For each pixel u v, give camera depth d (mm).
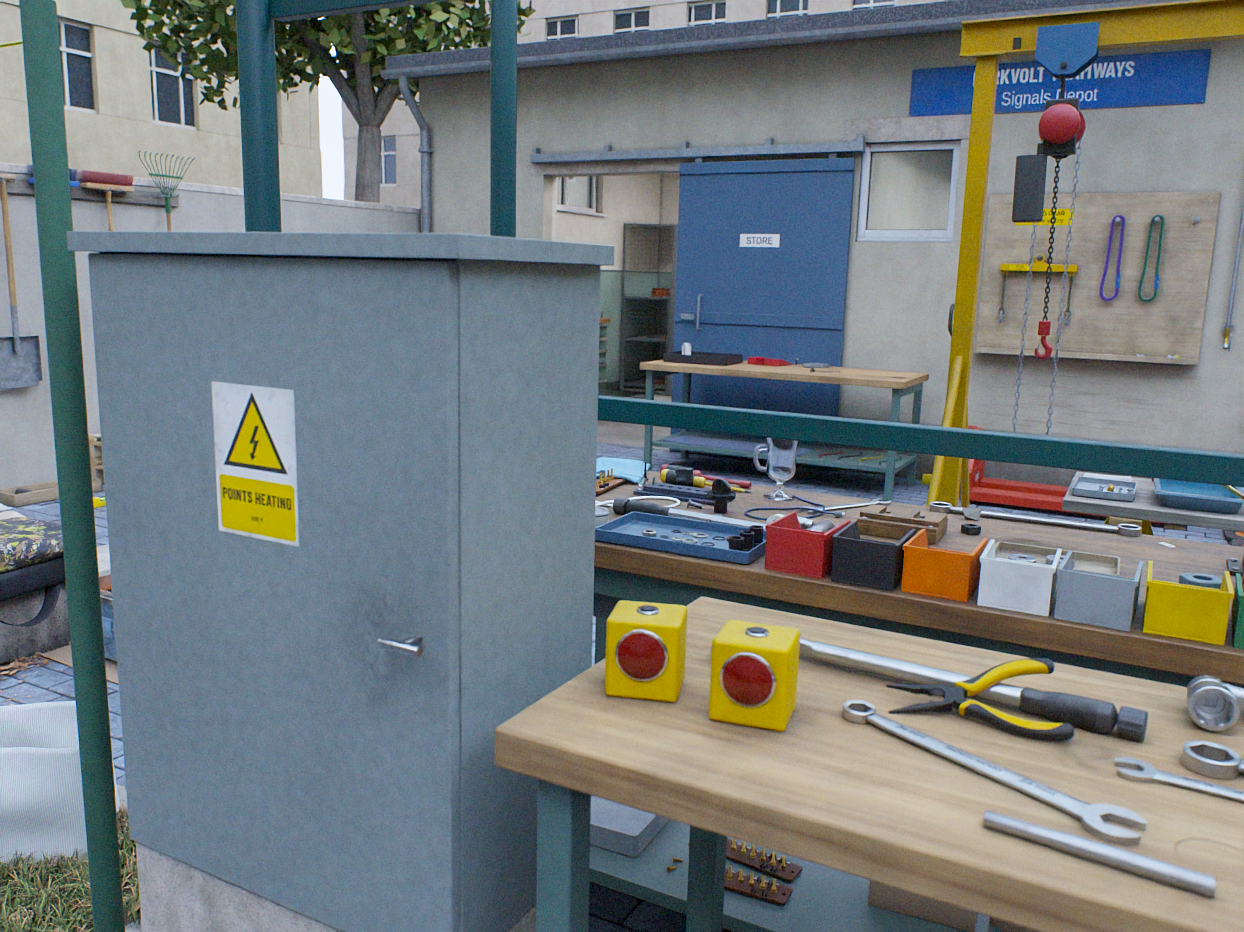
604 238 11045
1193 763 1017
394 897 1234
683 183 7410
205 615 1324
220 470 1266
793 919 1842
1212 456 1311
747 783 971
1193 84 5849
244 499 1253
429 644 1143
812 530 1808
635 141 7591
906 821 910
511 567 1217
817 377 6270
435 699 1152
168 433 1303
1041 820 918
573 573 1351
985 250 6514
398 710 1182
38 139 1366
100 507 5545
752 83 7096
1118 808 927
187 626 1345
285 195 7332
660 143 7497
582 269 1283
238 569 1279
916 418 6655
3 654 3360
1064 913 816
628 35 7219
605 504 2116
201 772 1379
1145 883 825
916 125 6611
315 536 1204
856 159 6834
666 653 1134
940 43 6471
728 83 7179
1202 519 3335
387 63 8268
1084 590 1452
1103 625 1446
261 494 1237
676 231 11093
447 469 1092
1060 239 6295
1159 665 1406
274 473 1220
